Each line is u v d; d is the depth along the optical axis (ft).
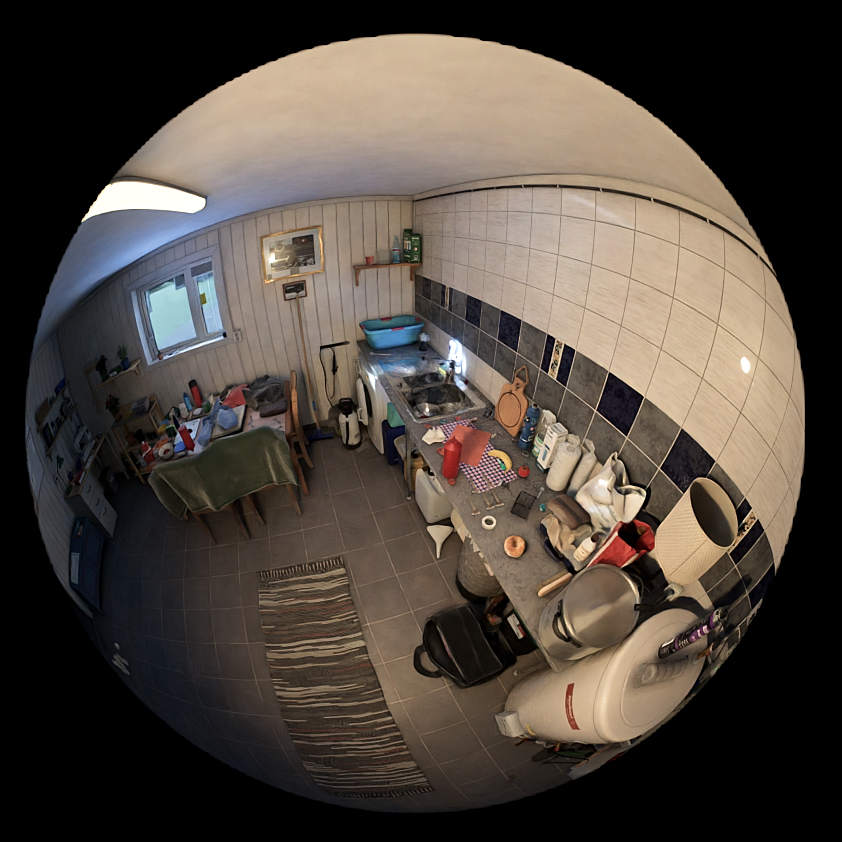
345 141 1.943
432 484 7.121
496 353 5.799
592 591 2.287
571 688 1.916
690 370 2.089
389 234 7.597
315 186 4.255
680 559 1.637
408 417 5.979
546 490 4.409
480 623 4.807
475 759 2.372
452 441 4.339
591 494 3.464
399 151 2.517
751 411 1.293
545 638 2.401
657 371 2.562
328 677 4.092
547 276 3.865
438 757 2.519
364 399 8.548
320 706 3.467
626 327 2.842
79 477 4.163
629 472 3.247
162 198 1.264
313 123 1.288
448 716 3.444
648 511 2.935
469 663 3.832
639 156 0.929
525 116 1.097
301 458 9.319
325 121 1.302
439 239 6.592
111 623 2.683
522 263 4.276
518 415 5.285
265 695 3.391
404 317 9.328
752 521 1.173
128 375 6.266
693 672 0.755
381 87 0.811
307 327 8.431
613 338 3.096
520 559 3.474
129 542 5.544
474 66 0.461
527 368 4.999
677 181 0.888
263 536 6.853
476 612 4.967
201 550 6.148
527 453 5.113
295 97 0.718
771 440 0.975
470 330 6.518
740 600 0.898
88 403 5.520
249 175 2.318
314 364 9.231
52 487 2.615
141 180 0.649
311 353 8.974
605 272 2.845
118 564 4.686
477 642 4.162
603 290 2.991
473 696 3.807
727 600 1.196
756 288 0.750
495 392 6.188
